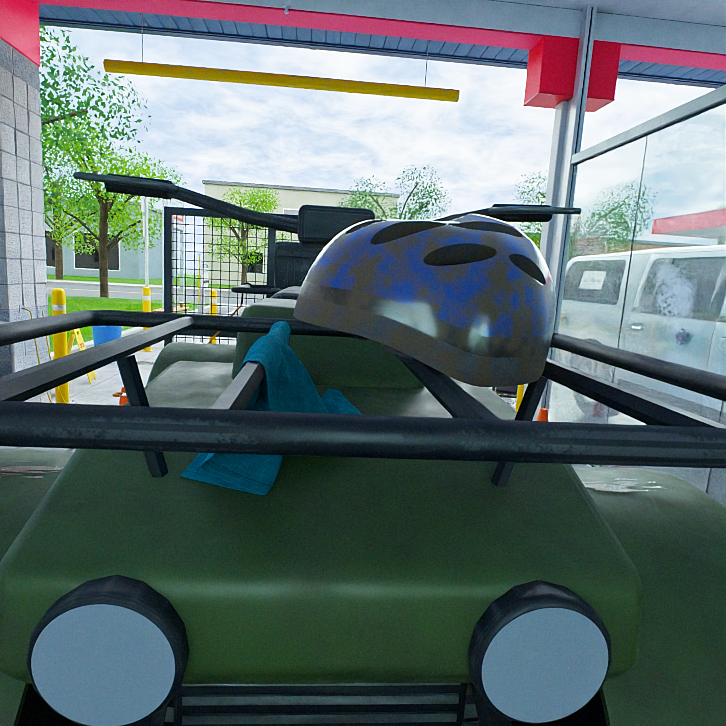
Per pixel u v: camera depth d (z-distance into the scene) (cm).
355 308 39.8
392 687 53.5
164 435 23.9
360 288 39.8
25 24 411.9
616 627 43.8
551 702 42.2
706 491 271.7
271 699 52.4
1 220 398.8
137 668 39.0
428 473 53.9
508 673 41.4
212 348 181.3
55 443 23.8
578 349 68.7
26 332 53.4
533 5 418.5
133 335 50.6
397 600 42.2
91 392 550.9
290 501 48.8
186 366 84.7
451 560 44.1
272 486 50.4
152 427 23.9
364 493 50.5
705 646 54.0
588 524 49.2
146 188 87.1
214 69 437.8
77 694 39.0
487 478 53.9
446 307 39.5
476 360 40.4
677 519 67.3
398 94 452.9
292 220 84.7
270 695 52.5
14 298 417.4
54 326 59.2
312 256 201.3
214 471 50.7
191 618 40.9
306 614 41.6
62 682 38.7
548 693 42.0
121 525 44.6
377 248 40.4
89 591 38.5
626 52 442.9
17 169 413.1
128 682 39.1
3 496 61.7
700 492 74.1
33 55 425.6
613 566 44.9
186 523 45.4
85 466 50.7
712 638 54.6
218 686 52.1
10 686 46.5
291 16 416.1
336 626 41.9
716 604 57.2
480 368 40.7
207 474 50.8
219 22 456.4
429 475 53.6
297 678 43.0
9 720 45.1
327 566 42.7
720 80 511.7
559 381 46.6
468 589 42.8
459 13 415.6
